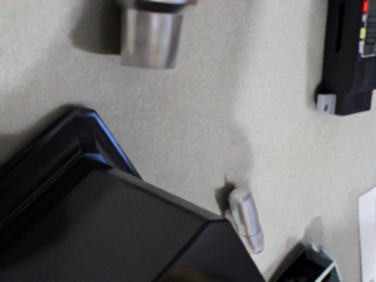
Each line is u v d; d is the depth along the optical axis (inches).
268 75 10.21
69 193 7.03
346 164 12.47
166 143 9.09
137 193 6.44
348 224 13.12
